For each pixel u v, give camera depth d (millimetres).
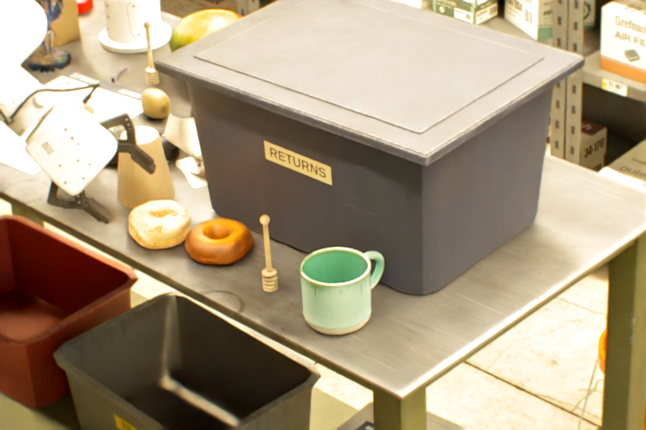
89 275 3352
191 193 2514
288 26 2410
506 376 3619
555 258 2314
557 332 3751
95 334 3094
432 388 3594
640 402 2601
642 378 2580
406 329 2183
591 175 2507
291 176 2290
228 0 4911
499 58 2288
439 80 2238
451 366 2118
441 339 2160
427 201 2157
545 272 2284
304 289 2163
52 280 3448
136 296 3508
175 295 3192
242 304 2251
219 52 2345
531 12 3815
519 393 3565
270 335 2263
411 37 2359
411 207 2164
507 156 2263
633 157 3861
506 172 2277
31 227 3433
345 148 2189
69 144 2335
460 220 2228
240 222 2375
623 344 2531
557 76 2250
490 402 3543
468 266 2290
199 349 3206
